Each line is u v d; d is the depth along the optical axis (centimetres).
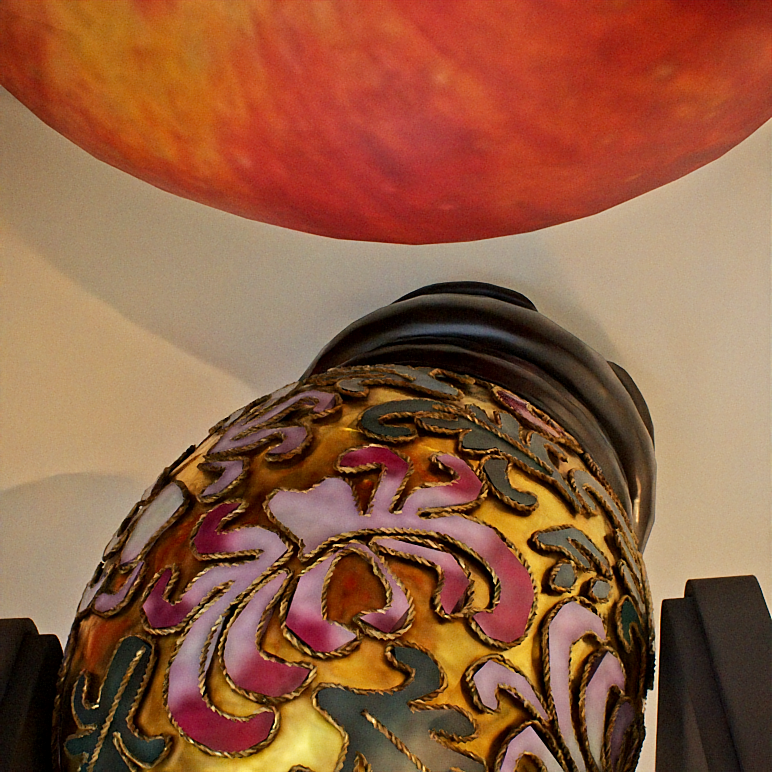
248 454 10.9
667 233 13.7
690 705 10.2
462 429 10.9
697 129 7.7
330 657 9.4
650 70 7.0
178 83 7.3
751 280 13.7
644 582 11.5
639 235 13.8
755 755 9.4
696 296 13.9
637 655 11.1
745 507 14.9
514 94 7.0
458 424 11.0
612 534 11.4
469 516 10.2
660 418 14.7
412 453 10.7
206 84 7.3
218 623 9.6
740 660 10.3
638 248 13.9
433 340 13.3
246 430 11.1
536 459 11.0
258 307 15.5
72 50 7.4
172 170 8.0
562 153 7.4
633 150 7.6
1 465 17.7
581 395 13.3
